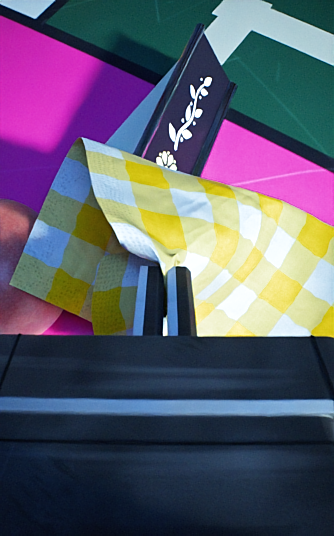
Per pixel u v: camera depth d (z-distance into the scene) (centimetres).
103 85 35.3
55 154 33.2
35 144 33.7
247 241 23.5
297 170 31.5
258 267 26.2
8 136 34.1
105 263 21.5
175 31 37.0
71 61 36.5
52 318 25.2
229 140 32.7
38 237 23.3
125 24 37.7
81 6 38.9
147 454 9.5
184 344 11.9
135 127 33.6
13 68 36.6
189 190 22.3
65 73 36.0
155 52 36.3
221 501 8.6
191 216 20.8
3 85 36.0
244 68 35.1
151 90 34.8
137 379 10.9
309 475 9.0
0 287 22.1
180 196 21.7
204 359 11.4
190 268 19.9
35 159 33.2
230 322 27.2
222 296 25.7
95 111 34.4
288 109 33.5
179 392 10.6
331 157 31.8
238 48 35.9
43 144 33.6
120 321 20.1
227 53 35.8
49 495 8.7
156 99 34.5
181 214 20.7
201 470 9.2
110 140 33.3
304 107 33.5
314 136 32.5
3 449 9.6
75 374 11.0
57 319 28.7
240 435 9.9
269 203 25.7
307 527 8.1
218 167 32.0
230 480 9.0
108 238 25.0
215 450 9.6
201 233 20.5
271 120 33.2
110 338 12.1
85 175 25.1
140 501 8.6
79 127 34.0
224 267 22.4
